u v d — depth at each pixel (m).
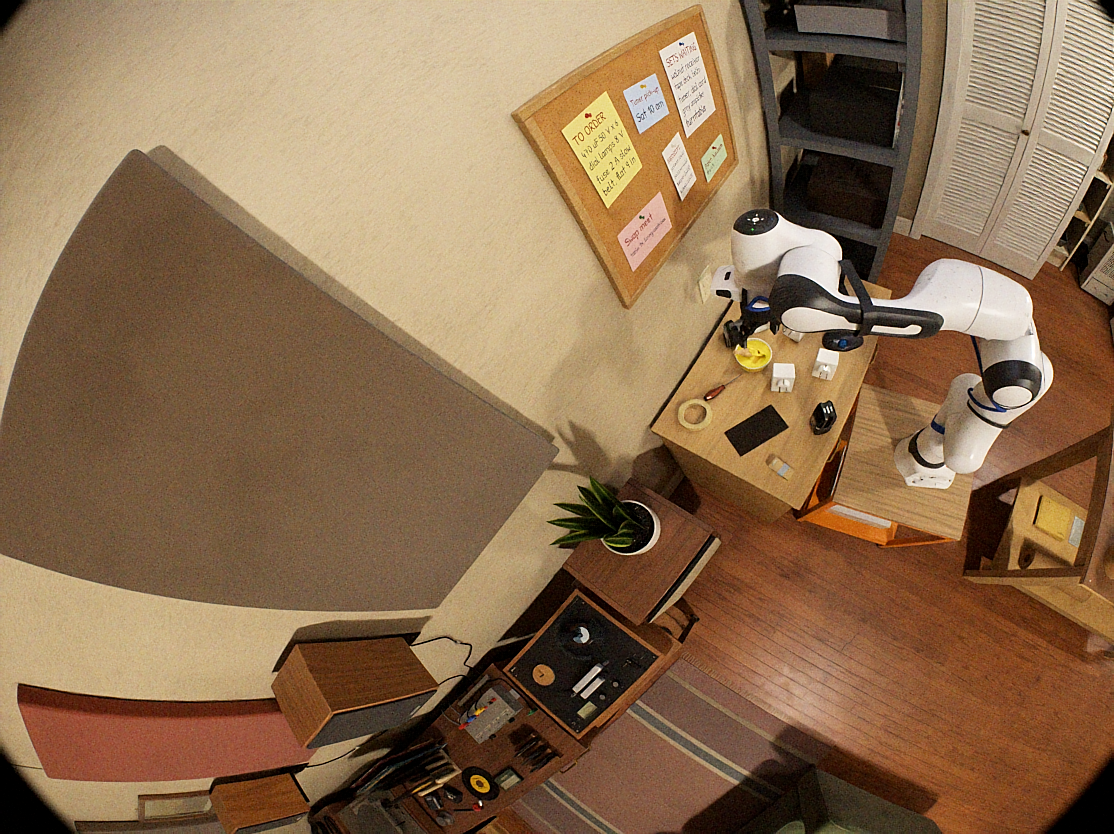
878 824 0.353
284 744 0.501
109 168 0.135
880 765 0.681
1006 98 0.586
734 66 0.660
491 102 0.372
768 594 1.372
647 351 0.944
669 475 1.648
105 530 0.196
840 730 0.885
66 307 0.133
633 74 0.474
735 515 1.611
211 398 0.268
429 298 0.457
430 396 0.472
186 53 0.129
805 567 1.353
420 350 0.482
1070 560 0.529
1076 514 0.583
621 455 1.124
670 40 0.479
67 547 0.157
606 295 0.718
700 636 1.407
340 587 0.484
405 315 0.443
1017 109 0.576
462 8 0.271
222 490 0.303
